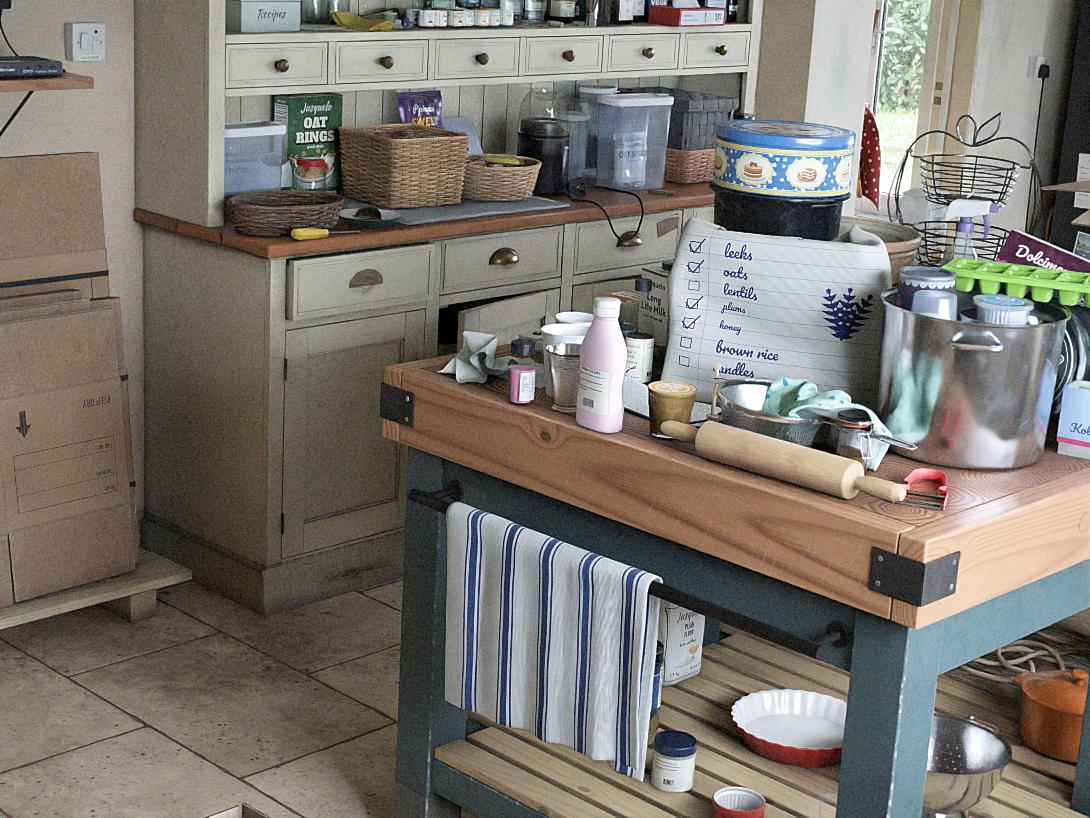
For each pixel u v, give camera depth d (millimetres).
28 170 4296
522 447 3029
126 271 4601
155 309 4619
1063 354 2996
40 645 4247
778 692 3584
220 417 4496
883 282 3010
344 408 4534
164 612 4470
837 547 2613
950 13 7115
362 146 4726
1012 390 2793
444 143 4728
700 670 3771
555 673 2972
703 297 3093
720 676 3748
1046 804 3295
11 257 4292
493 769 3303
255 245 4244
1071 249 7487
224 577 4567
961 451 2819
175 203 4451
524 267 4859
